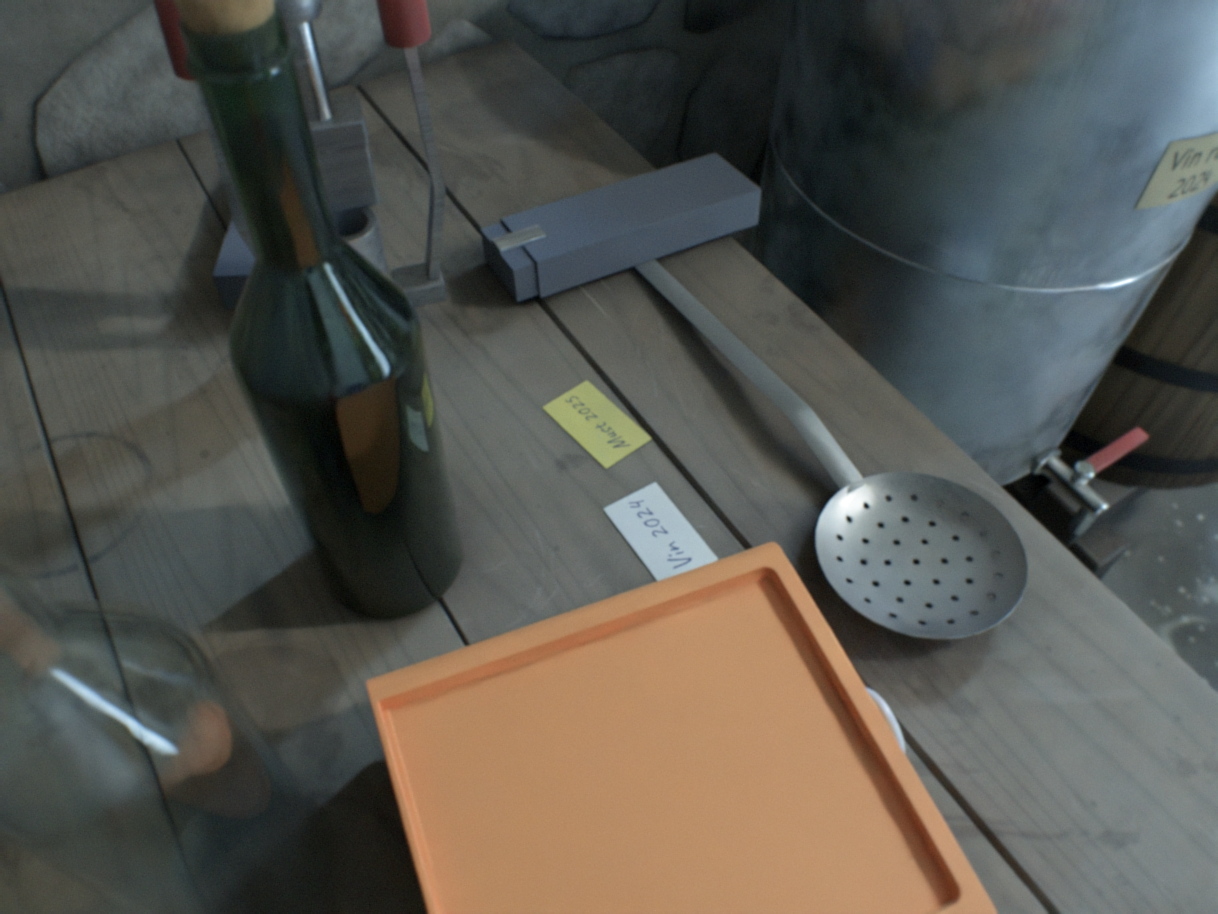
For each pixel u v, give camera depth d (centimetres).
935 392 84.5
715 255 64.7
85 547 49.1
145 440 53.7
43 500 50.9
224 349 58.4
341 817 40.8
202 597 47.4
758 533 50.5
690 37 96.7
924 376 83.4
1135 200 67.0
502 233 61.4
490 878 33.1
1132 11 55.5
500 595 47.9
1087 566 137.0
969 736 43.6
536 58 88.3
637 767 35.8
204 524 50.2
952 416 86.5
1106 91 59.8
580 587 48.2
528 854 33.7
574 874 33.3
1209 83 59.6
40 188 68.6
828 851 33.9
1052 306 75.2
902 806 35.0
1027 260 71.4
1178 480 132.8
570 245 59.8
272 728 43.2
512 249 60.1
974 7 59.1
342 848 39.9
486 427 54.8
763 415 55.7
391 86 77.7
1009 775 42.4
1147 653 46.3
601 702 37.4
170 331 59.3
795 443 54.4
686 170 65.8
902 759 35.5
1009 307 75.3
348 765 42.2
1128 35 56.7
